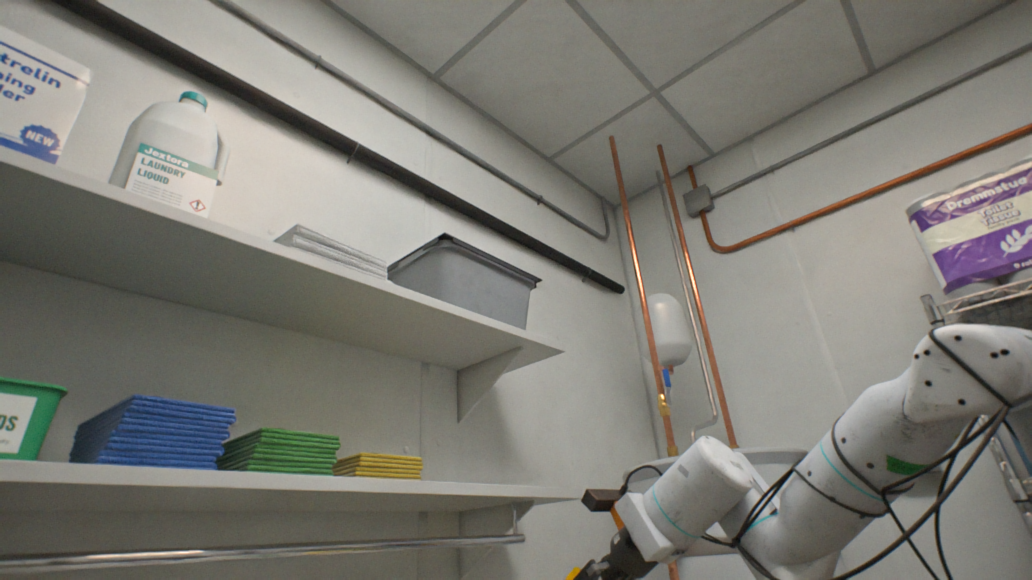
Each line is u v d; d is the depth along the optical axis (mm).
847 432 676
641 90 1899
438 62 1729
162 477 606
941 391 582
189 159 837
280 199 1173
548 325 1778
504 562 1276
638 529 802
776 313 1884
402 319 1068
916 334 1589
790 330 1835
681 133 2114
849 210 1824
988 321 1411
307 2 1467
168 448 646
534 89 1859
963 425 597
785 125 2080
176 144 832
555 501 1172
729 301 2015
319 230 1222
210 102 1130
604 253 2296
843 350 1707
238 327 1003
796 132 2040
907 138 1770
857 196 1794
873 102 1880
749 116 2055
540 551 1377
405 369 1263
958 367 571
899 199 1730
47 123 722
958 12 1703
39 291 799
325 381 1096
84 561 577
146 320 892
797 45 1772
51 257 780
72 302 825
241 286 899
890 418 631
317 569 952
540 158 2169
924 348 599
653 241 2335
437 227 1535
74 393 787
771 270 1943
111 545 757
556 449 1575
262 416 977
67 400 778
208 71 1108
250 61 1248
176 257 804
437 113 1740
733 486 752
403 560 1083
